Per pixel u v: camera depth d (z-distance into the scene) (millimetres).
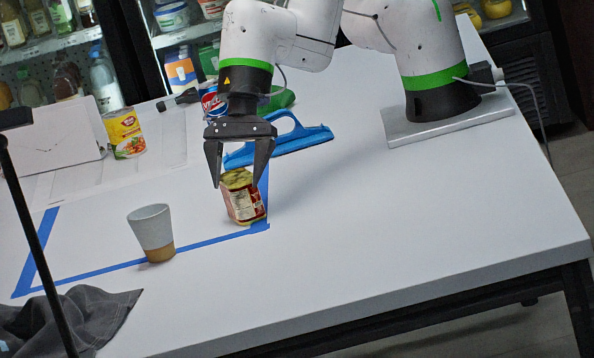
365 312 2736
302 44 3312
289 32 3293
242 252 3103
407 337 4591
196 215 3391
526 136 3285
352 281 2813
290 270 2944
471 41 4098
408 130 3482
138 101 5735
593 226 4979
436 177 3201
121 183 3763
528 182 3033
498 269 2720
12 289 3270
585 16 5392
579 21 5546
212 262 3096
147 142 4039
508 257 2723
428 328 4609
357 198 3213
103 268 3236
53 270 3311
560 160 5612
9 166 2691
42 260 2736
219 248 3160
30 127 4003
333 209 3191
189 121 4117
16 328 2911
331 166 3451
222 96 3267
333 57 4332
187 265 3119
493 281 2725
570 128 5901
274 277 2933
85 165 3996
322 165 3475
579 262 2729
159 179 3711
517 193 2995
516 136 3303
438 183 3165
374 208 3131
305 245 3044
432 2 3439
